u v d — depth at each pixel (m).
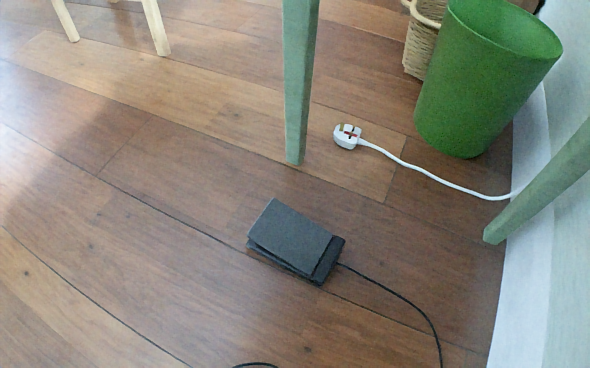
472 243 0.535
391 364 0.428
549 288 0.369
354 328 0.457
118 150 0.630
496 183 0.609
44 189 0.571
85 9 1.006
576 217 0.372
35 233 0.518
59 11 0.771
